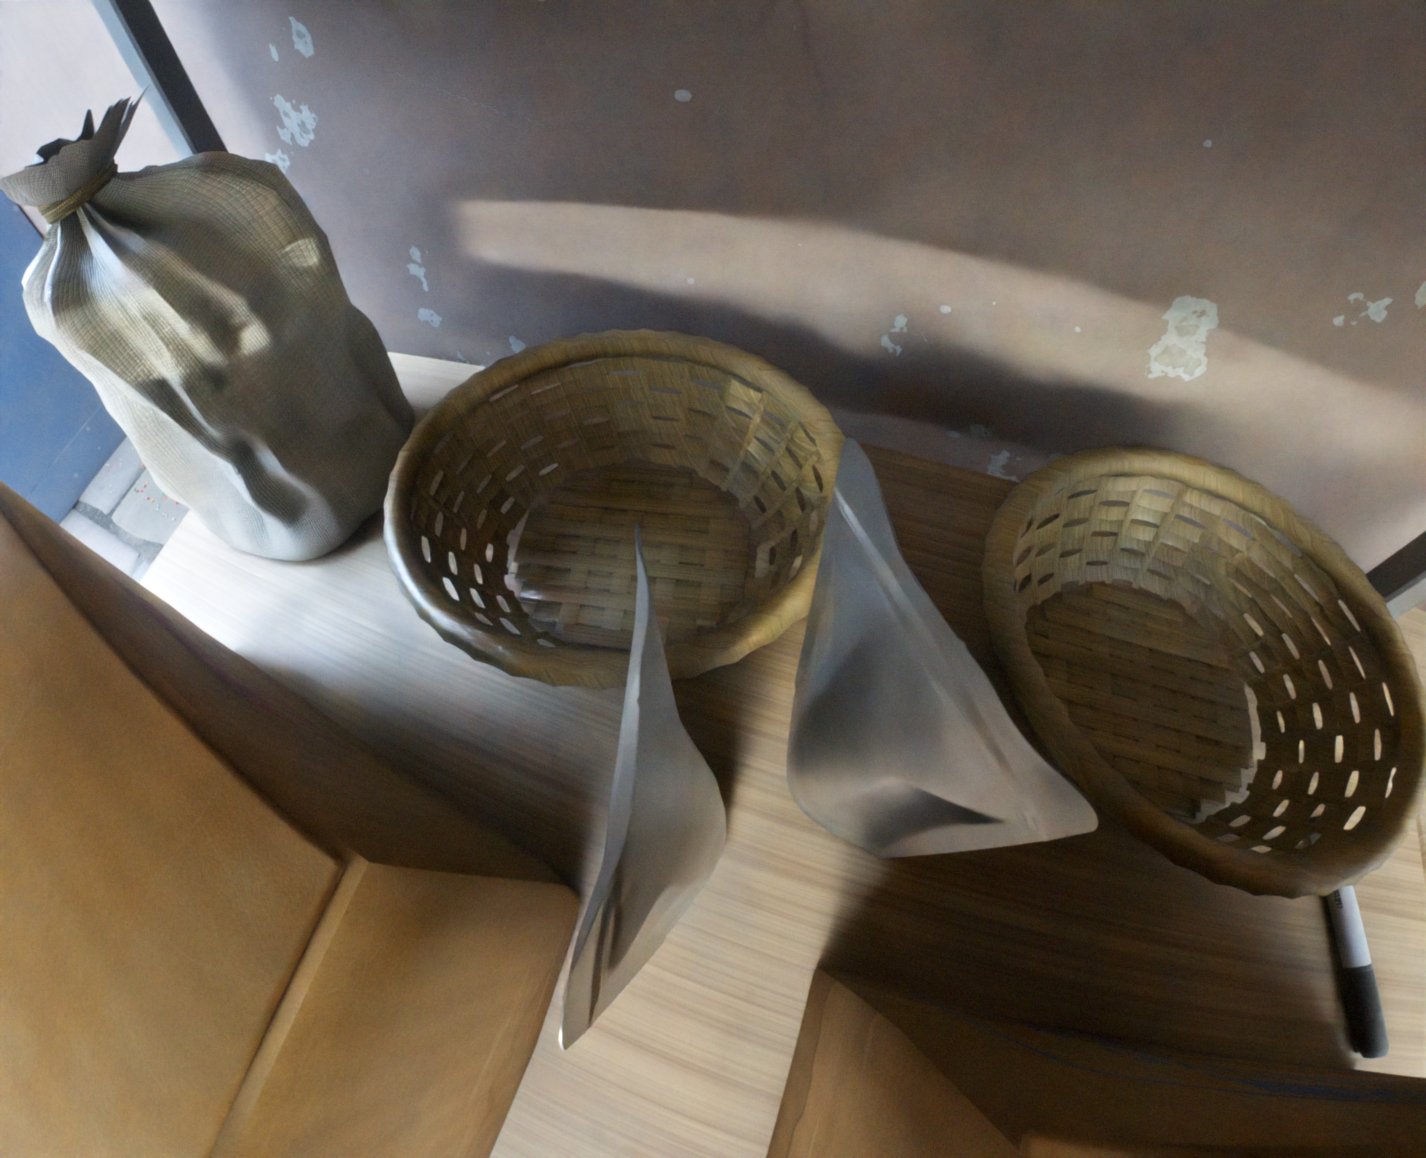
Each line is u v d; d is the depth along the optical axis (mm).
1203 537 306
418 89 341
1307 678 262
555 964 240
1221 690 295
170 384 259
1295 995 205
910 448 470
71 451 774
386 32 309
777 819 291
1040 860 266
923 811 190
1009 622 245
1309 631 264
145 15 266
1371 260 207
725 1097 225
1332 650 251
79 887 88
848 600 196
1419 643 290
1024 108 245
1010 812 140
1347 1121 61
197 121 336
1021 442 419
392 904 104
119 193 231
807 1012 232
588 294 455
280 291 298
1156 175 239
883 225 328
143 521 753
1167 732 288
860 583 188
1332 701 247
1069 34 209
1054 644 323
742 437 384
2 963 77
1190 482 289
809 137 300
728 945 261
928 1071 104
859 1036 147
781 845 284
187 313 241
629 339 368
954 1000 238
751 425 373
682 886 192
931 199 303
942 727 160
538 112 336
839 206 328
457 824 208
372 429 390
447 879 126
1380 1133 53
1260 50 172
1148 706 297
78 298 213
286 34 320
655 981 254
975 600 348
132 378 243
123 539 744
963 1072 98
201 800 99
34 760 103
